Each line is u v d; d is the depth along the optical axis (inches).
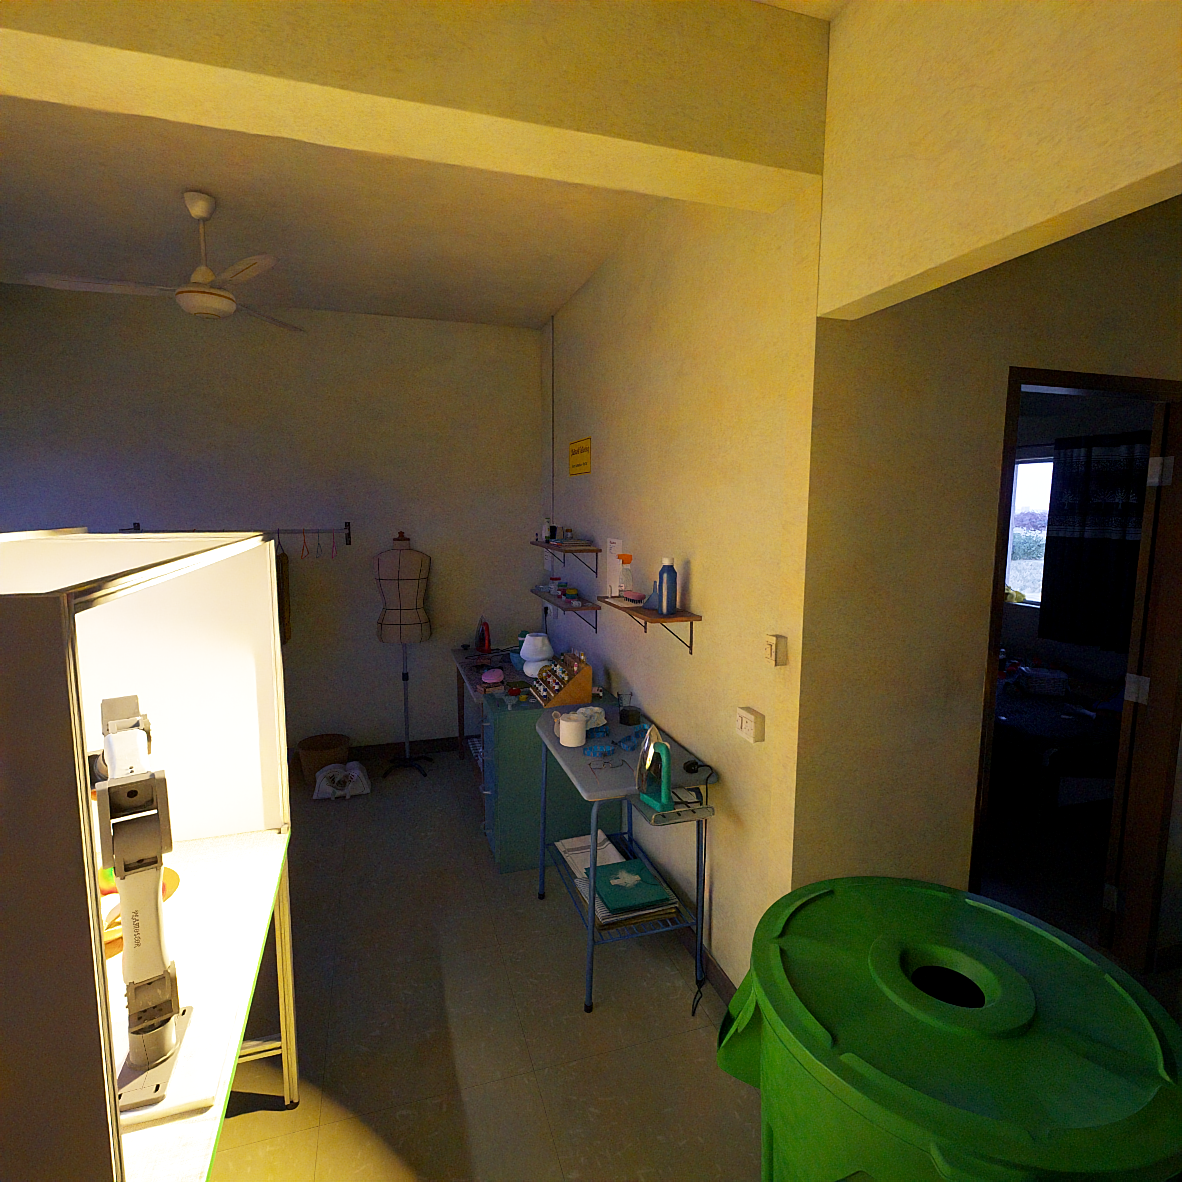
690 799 83.21
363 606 171.24
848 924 53.64
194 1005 46.42
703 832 95.48
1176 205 80.64
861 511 72.07
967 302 73.05
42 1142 22.22
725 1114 73.77
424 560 161.13
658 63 59.65
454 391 171.81
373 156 89.53
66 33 46.91
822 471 70.00
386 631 160.31
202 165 92.10
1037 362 77.00
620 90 58.92
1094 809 141.60
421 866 124.09
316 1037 84.19
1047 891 116.85
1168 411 91.88
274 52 50.78
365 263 129.29
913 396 72.36
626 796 84.23
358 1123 72.52
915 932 51.79
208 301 100.55
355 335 163.23
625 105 59.21
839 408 69.73
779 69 63.16
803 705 72.75
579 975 95.49
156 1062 40.15
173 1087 39.16
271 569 68.14
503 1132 71.55
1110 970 48.42
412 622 160.76
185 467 155.60
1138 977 95.55
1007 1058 40.65
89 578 63.81
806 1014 43.77
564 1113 73.81
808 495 69.83
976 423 75.37
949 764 80.15
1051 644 205.22
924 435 73.40
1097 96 41.08
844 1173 40.31
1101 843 133.62
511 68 56.00
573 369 149.61
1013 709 156.05
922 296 71.20
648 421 109.77
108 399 149.51
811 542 70.62
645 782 81.52
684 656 99.60
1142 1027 43.11
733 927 88.02
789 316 71.96
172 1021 41.19
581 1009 89.05
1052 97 43.76
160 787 39.02
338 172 93.89
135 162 91.37
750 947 84.02
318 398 162.39
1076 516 190.52
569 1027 85.97
